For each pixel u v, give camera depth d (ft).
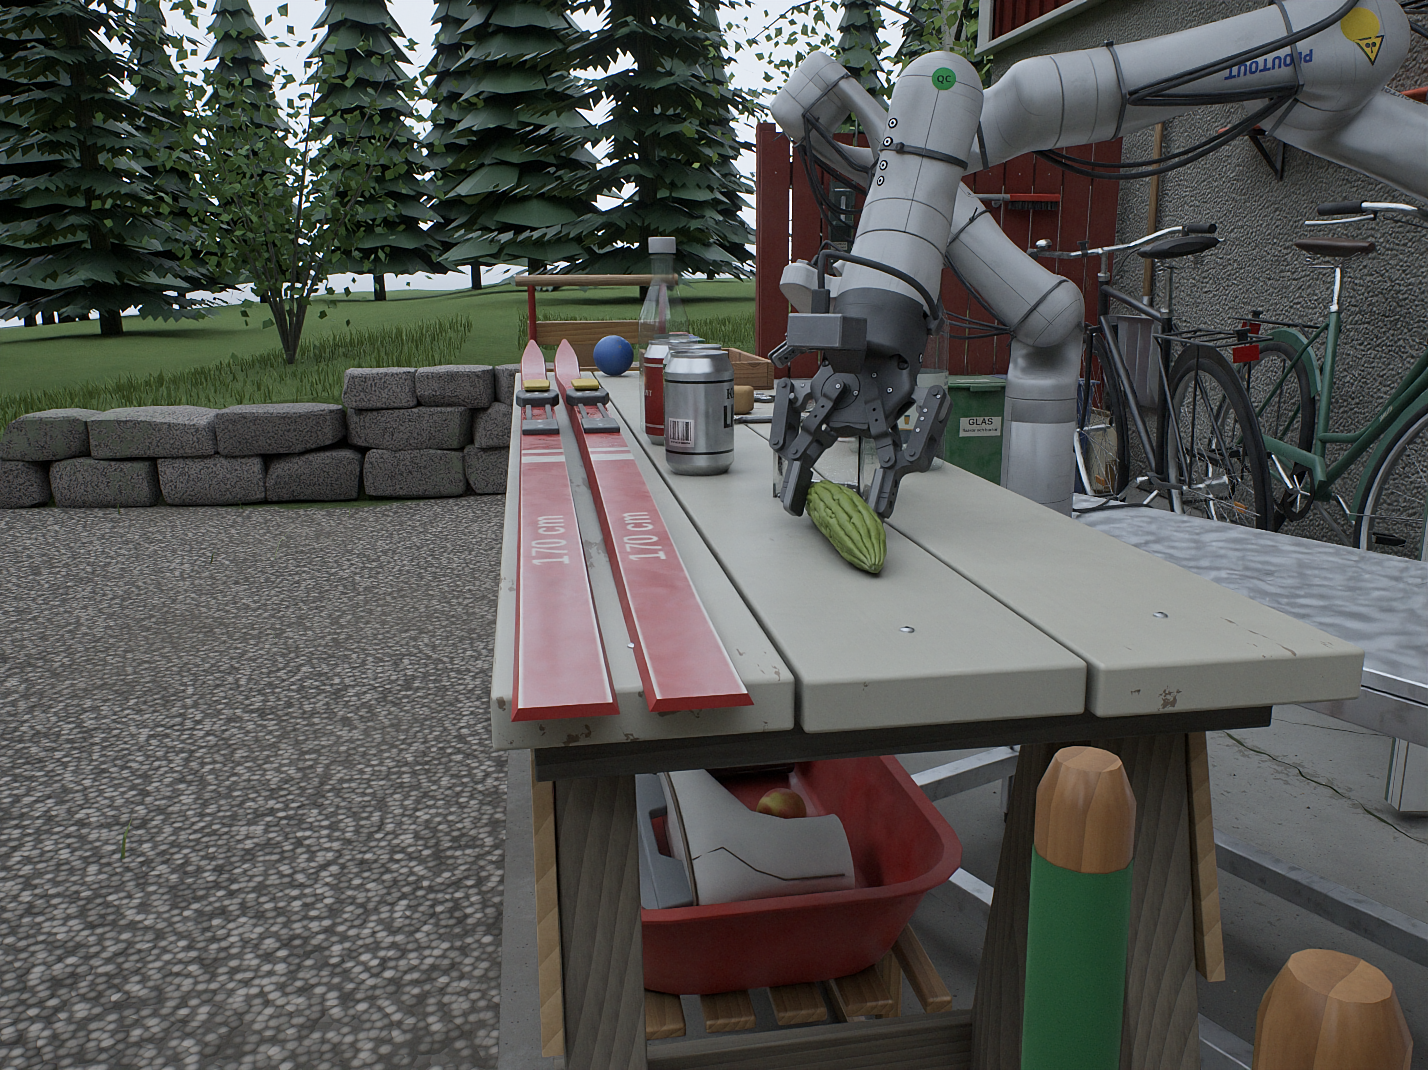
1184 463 10.086
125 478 14.776
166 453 14.798
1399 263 11.002
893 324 2.692
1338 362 11.857
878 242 2.755
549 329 11.169
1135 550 2.540
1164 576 2.326
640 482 2.942
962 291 15.604
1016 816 2.719
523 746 1.717
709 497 3.160
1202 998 4.786
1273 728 7.568
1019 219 15.508
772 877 3.865
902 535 2.700
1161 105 2.814
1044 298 4.681
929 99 2.774
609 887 2.068
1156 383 14.917
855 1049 3.026
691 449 3.452
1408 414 9.144
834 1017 4.670
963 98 2.774
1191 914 2.251
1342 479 11.888
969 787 5.938
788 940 3.438
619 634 1.974
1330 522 10.916
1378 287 11.273
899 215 2.761
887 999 3.528
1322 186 12.007
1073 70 2.836
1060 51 17.565
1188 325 14.502
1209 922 2.233
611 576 2.349
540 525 2.542
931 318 2.762
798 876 3.885
